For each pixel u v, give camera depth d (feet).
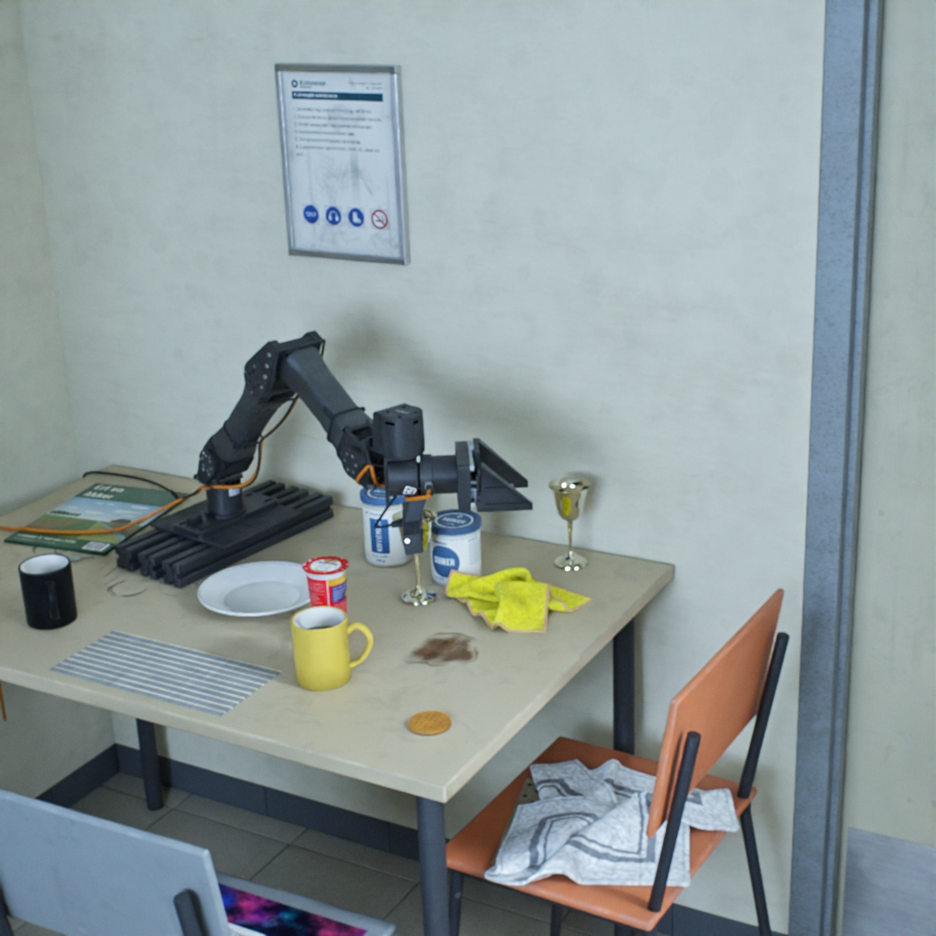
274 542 8.881
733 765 8.700
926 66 7.177
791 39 7.244
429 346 8.787
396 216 8.567
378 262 8.704
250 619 7.995
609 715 9.004
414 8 8.147
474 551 8.242
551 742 9.275
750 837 8.099
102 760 11.121
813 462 7.878
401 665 7.460
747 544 8.211
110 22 9.146
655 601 8.603
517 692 7.167
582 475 8.570
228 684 7.334
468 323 8.612
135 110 9.266
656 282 7.981
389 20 8.241
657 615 8.626
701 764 7.256
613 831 7.605
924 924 8.653
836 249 7.465
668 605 8.570
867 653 8.293
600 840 7.541
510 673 7.342
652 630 8.673
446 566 8.230
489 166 8.233
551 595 8.028
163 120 9.188
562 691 9.113
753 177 7.550
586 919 9.496
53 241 9.931
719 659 6.975
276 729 6.932
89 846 6.008
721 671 7.054
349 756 6.693
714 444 8.117
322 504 9.143
